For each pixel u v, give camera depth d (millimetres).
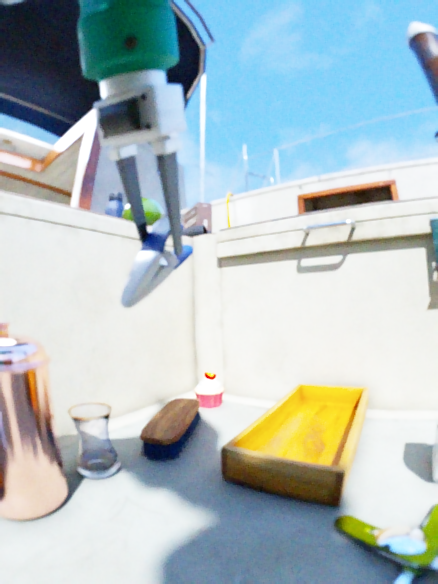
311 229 532
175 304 691
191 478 307
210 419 511
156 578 143
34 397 216
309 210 1211
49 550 149
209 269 727
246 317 662
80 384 452
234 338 677
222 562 166
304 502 244
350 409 480
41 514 186
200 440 420
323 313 562
